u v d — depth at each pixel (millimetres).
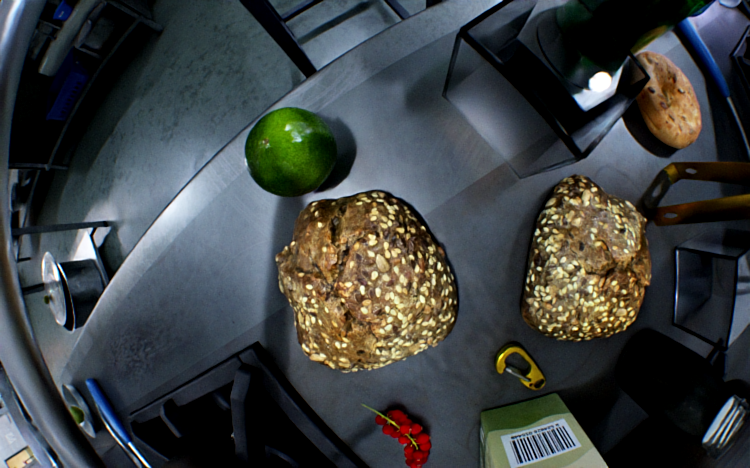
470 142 176
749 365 135
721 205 83
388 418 186
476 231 180
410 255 153
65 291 989
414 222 165
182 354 217
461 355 188
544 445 131
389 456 202
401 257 152
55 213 1280
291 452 259
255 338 205
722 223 146
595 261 137
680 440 105
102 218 1179
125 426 255
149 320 220
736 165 73
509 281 180
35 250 1399
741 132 120
